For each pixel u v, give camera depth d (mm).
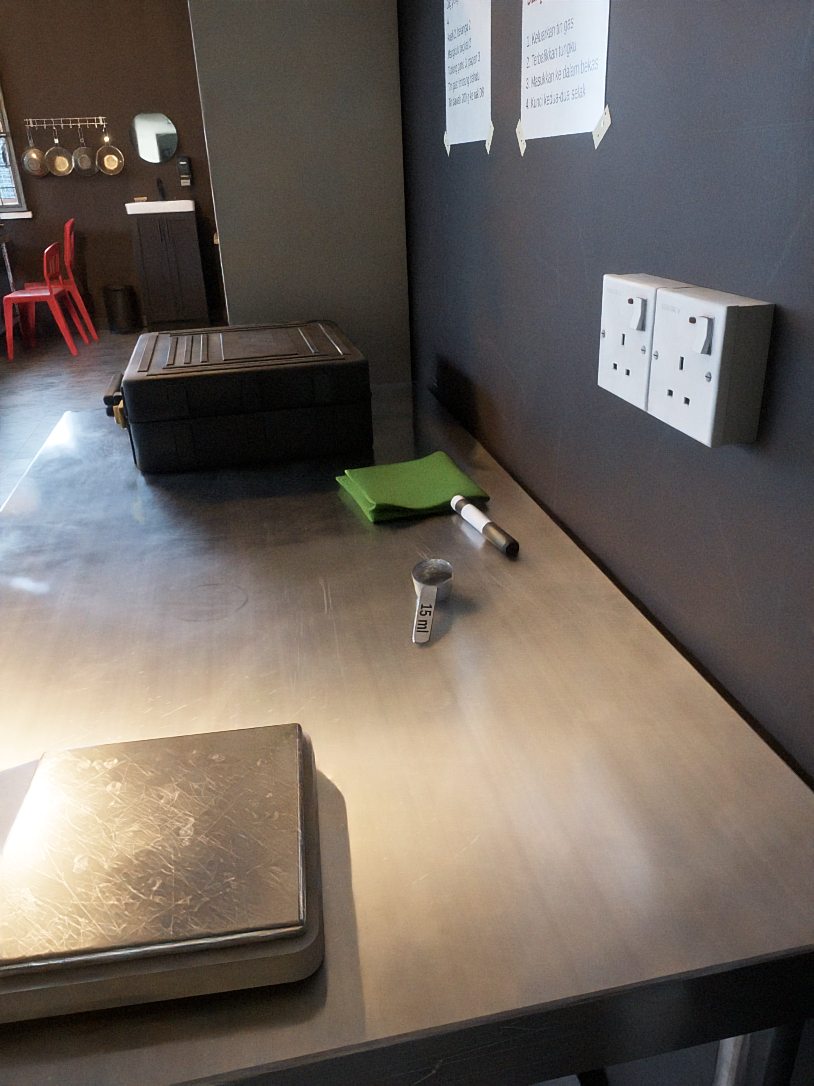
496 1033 372
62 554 846
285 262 1449
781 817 472
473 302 1118
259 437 1070
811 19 433
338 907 427
